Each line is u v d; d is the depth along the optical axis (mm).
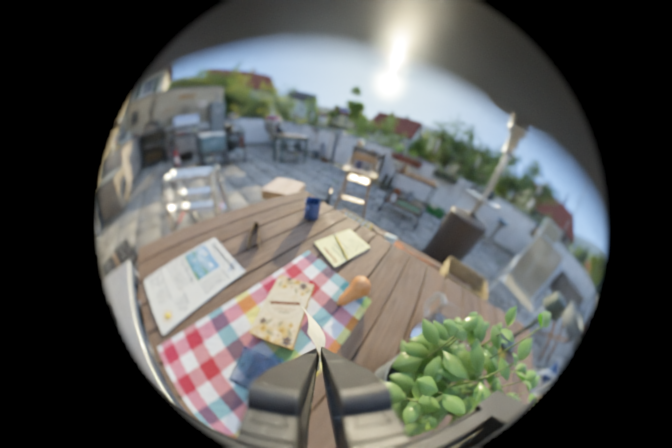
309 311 379
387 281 532
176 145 2422
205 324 254
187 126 2444
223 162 2917
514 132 837
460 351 139
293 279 405
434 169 3029
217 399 131
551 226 1480
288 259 505
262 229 589
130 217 884
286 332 288
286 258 506
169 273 294
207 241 445
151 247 318
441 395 112
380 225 2260
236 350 241
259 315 299
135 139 1153
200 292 306
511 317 111
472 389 115
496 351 124
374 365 297
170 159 2478
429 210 3197
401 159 3375
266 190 1542
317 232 665
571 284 1205
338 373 54
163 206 1302
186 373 137
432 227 2739
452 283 591
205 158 2398
